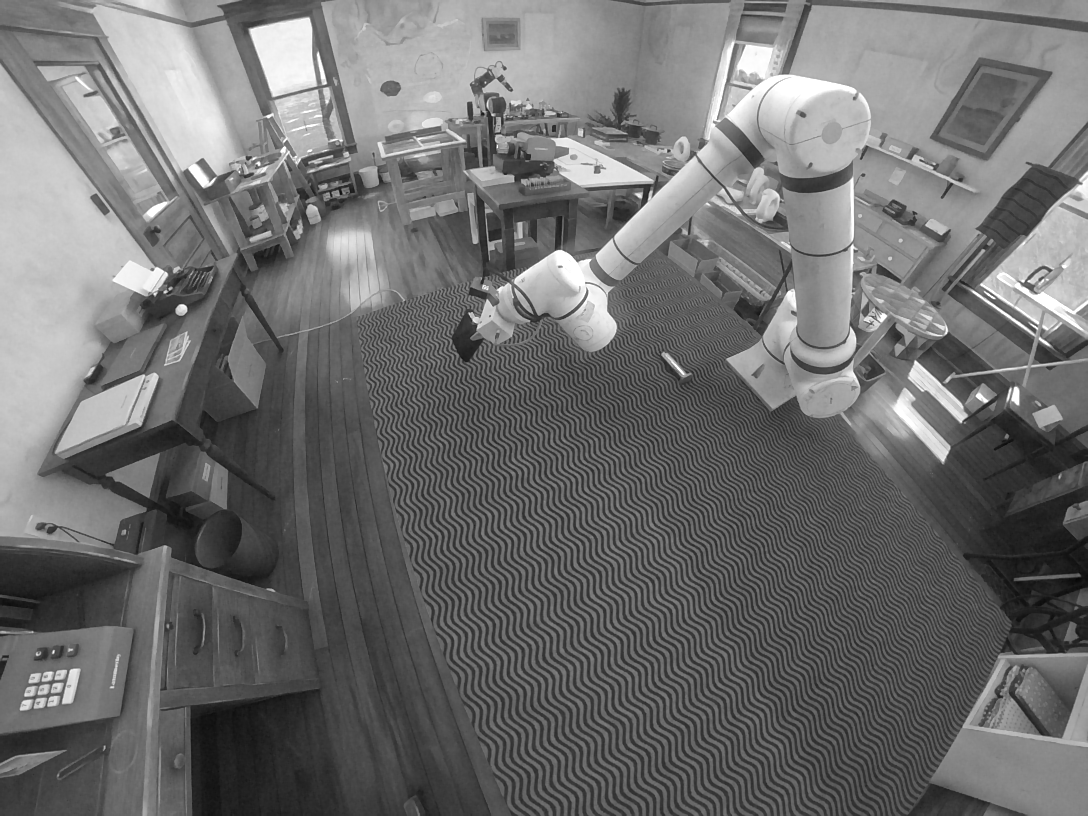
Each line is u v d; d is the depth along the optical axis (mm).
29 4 731
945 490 1459
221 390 1623
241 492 1496
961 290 1920
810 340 646
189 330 1167
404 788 836
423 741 939
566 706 539
